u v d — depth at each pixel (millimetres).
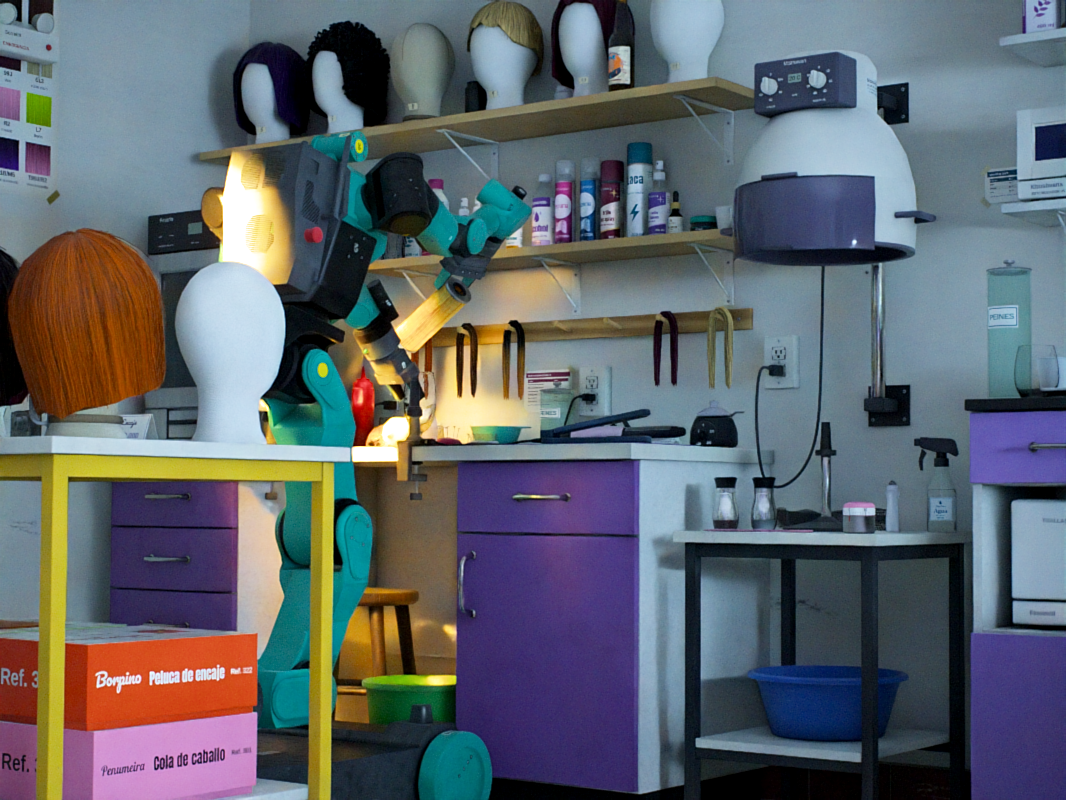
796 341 4384
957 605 4019
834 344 4343
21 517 4813
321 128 5317
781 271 4433
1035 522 3696
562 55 4578
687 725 3931
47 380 2654
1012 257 4100
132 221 5132
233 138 5441
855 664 4276
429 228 4057
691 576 3941
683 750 4094
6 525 4775
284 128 5215
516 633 4139
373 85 5043
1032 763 3604
